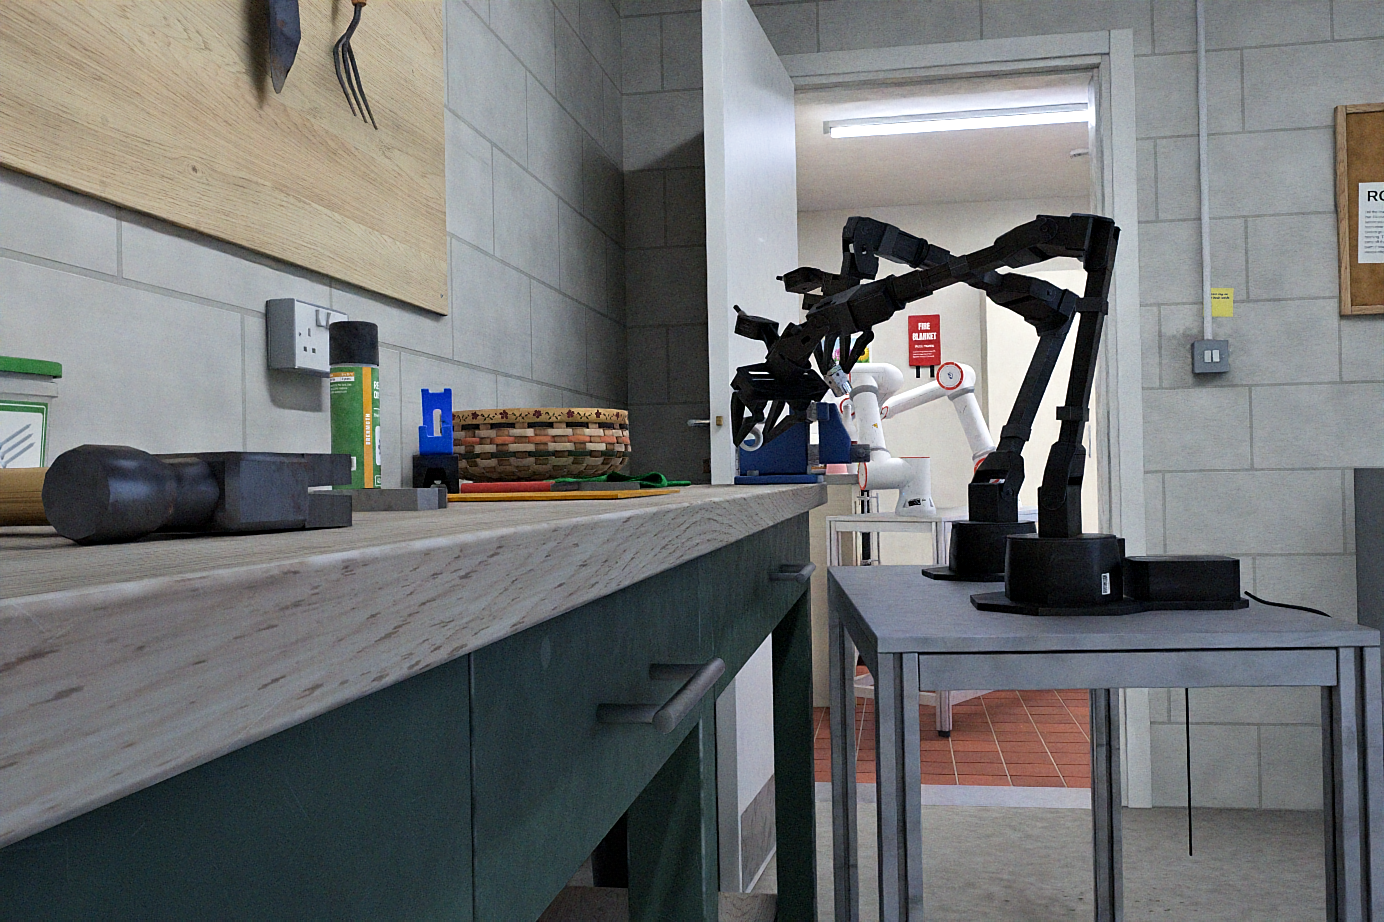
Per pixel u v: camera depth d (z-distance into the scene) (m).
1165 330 3.176
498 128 2.351
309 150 1.564
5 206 1.046
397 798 0.367
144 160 1.220
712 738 0.961
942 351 6.777
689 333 3.388
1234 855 2.767
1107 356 3.214
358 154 1.706
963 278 1.438
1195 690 3.158
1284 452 3.125
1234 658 1.138
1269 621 1.204
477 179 2.227
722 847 2.472
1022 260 1.398
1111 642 1.142
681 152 3.395
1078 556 1.319
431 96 1.981
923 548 6.788
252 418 1.436
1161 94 3.181
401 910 0.368
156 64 1.243
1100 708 1.974
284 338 1.464
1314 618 1.220
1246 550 3.139
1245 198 3.145
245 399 1.422
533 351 2.544
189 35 1.303
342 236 1.652
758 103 2.833
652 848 0.919
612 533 0.523
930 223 6.792
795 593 1.718
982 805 3.221
